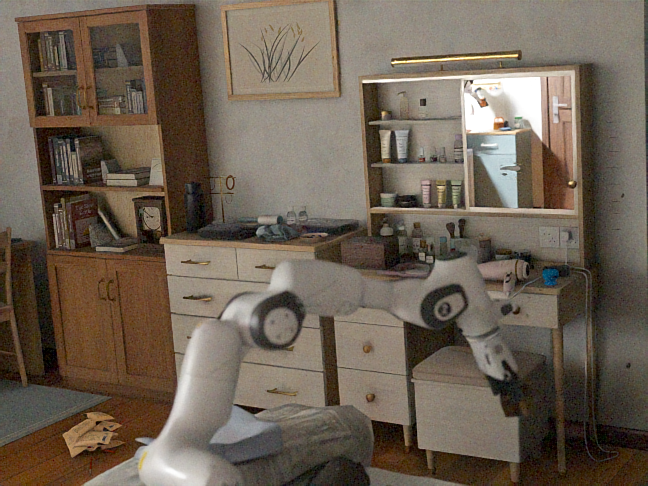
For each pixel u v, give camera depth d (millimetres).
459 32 4354
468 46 4344
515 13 4210
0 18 5798
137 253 5172
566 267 4006
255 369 4697
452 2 4346
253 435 2657
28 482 4368
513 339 4485
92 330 5387
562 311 3910
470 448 4008
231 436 2787
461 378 3954
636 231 4112
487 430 3957
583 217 4078
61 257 5397
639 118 4024
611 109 4075
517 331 4468
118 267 5191
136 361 5258
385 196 4579
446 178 4494
